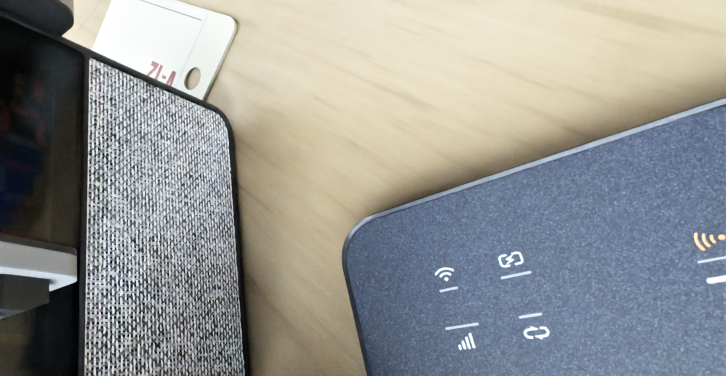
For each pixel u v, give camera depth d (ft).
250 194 0.583
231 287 0.546
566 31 0.382
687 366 0.279
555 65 0.384
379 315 0.409
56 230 0.395
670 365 0.283
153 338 0.446
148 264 0.462
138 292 0.445
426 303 0.384
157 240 0.478
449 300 0.373
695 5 0.331
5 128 0.382
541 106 0.386
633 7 0.355
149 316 0.449
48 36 0.434
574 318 0.318
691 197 0.289
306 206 0.525
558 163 0.338
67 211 0.407
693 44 0.329
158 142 0.511
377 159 0.476
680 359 0.281
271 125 0.578
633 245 0.303
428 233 0.392
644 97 0.342
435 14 0.459
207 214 0.542
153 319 0.451
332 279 0.489
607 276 0.310
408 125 0.460
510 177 0.357
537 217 0.341
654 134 0.305
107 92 0.474
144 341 0.439
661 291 0.291
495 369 0.344
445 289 0.376
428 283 0.385
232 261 0.558
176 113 0.543
